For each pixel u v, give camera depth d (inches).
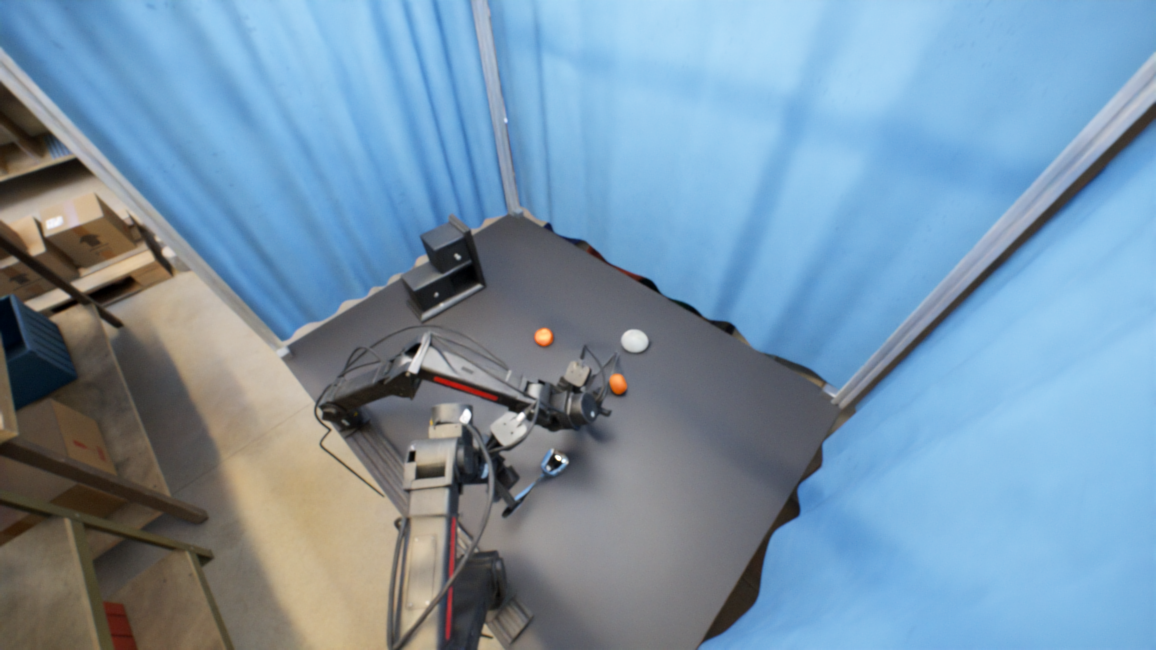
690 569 32.66
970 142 24.94
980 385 18.67
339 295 51.19
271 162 38.33
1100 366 11.23
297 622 57.29
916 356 33.14
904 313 33.22
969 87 23.50
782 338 43.10
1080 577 8.25
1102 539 8.64
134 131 31.15
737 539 33.92
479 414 41.74
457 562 27.62
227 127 34.95
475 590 24.43
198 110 32.72
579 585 32.19
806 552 25.48
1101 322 13.67
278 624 57.20
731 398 42.09
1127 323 12.22
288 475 70.41
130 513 59.57
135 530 52.62
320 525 65.20
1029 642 7.77
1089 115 21.00
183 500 68.24
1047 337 15.90
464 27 44.37
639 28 34.39
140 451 65.55
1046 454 11.66
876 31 24.88
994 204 25.56
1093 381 11.16
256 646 55.72
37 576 41.41
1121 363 10.62
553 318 49.51
